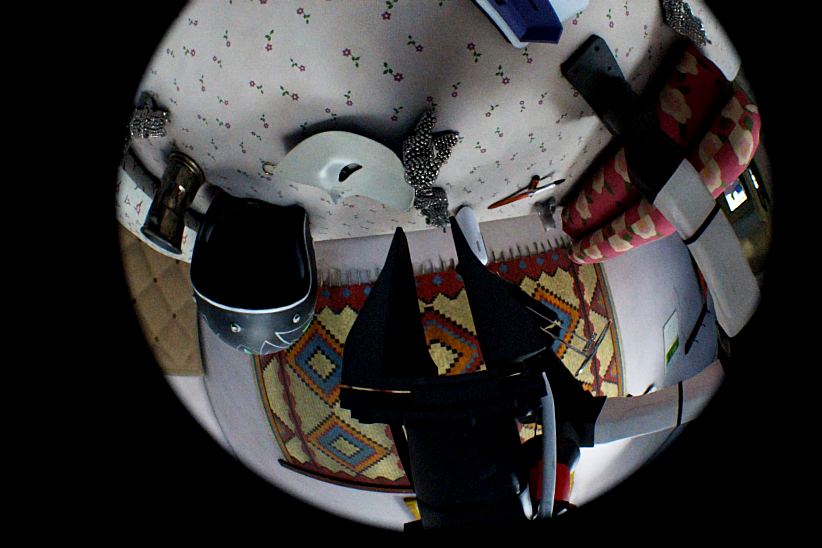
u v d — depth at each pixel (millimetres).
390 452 207
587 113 219
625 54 123
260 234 294
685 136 117
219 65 62
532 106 204
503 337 55
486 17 111
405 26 112
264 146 169
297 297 200
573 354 385
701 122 83
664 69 119
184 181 100
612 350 374
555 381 154
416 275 494
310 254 266
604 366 348
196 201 176
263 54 85
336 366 334
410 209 380
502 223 595
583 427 85
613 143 288
